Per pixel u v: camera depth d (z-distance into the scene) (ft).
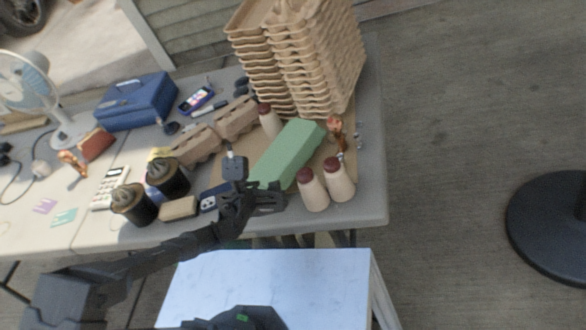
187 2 9.502
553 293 4.434
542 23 7.282
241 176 2.518
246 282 3.018
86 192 4.305
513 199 5.108
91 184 4.371
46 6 19.868
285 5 3.054
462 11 8.313
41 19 17.526
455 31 7.965
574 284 4.339
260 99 3.766
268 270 3.022
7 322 6.896
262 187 3.180
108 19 15.488
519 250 4.716
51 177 4.734
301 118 3.876
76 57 13.990
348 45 3.728
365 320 2.547
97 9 16.784
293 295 2.822
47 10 19.317
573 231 4.548
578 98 5.979
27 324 1.528
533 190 5.079
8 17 16.105
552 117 5.915
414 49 8.029
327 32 3.290
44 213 4.302
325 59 3.308
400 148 6.493
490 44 7.381
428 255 5.183
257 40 3.234
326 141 3.587
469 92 6.784
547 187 5.032
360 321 2.553
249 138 3.978
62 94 12.342
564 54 6.628
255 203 2.718
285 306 2.789
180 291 3.166
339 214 3.033
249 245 6.241
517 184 5.411
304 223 3.101
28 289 7.252
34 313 1.530
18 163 5.222
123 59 12.531
